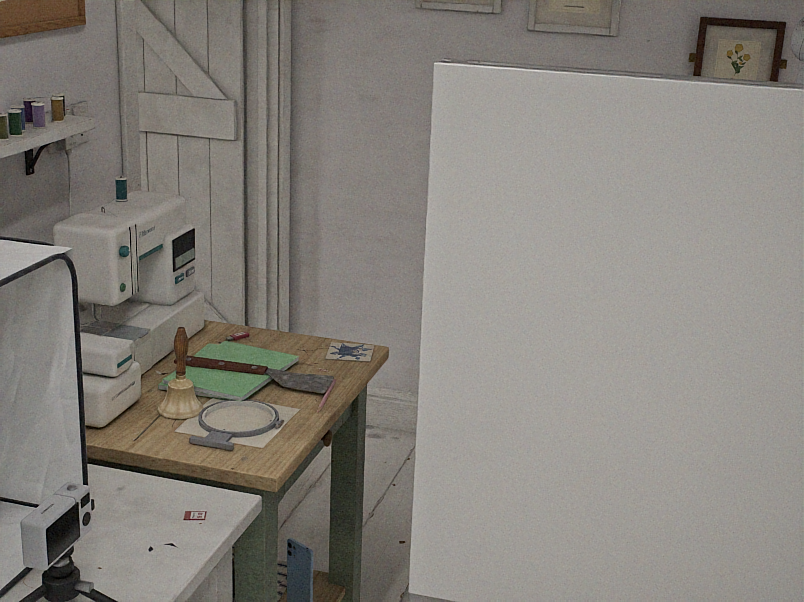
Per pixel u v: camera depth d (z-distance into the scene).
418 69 3.373
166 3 3.423
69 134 2.184
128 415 2.056
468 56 3.320
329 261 3.644
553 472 1.262
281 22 3.372
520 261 1.197
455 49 3.324
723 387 1.182
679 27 3.131
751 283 1.142
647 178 1.137
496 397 1.252
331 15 3.399
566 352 1.215
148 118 3.536
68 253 1.585
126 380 2.042
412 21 3.336
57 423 1.677
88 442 1.951
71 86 2.368
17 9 2.145
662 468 1.227
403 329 3.642
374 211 3.549
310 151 3.549
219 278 3.655
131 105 2.579
